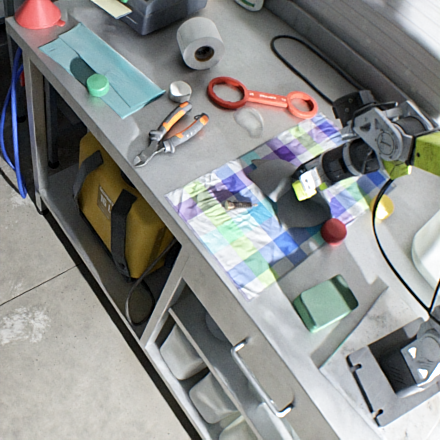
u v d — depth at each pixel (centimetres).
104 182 130.9
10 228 184.3
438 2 76.3
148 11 104.2
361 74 100.0
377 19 92.1
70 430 142.1
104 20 114.7
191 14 116.1
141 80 101.0
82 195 152.5
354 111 63.1
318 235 79.4
